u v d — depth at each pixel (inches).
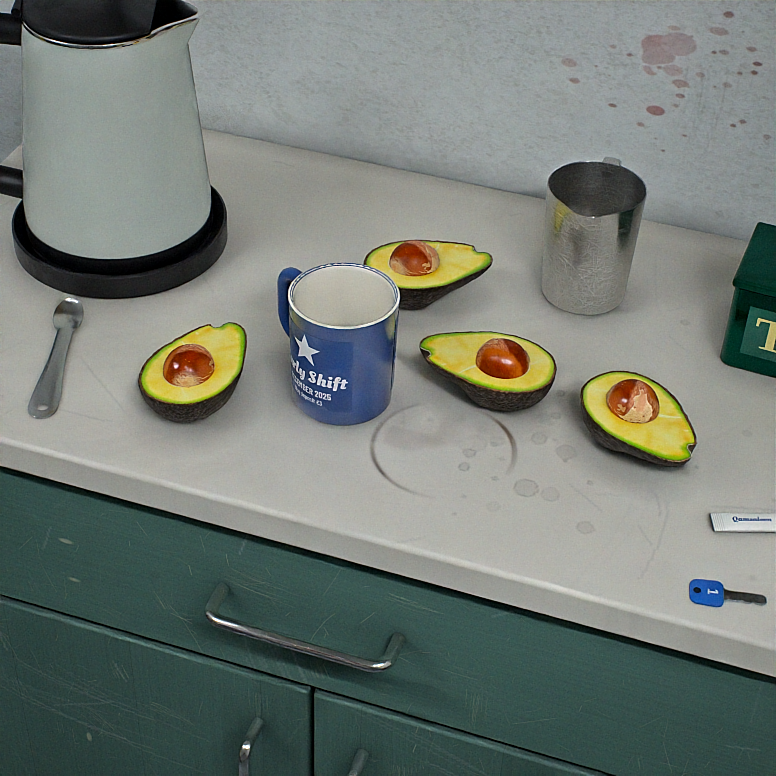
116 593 46.77
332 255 50.71
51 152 46.29
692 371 46.52
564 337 47.64
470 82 52.14
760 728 40.92
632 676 41.34
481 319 48.23
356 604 43.32
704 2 47.66
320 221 52.27
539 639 41.67
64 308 47.56
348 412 43.54
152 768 52.19
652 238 52.09
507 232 52.10
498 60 51.28
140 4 45.33
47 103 45.43
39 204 47.77
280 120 55.71
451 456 43.19
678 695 41.20
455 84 52.38
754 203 51.38
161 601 46.26
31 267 48.88
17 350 46.29
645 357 46.98
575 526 41.17
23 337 46.79
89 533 45.39
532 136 52.63
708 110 49.86
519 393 43.26
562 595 39.46
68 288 48.35
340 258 50.59
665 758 42.97
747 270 45.05
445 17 50.95
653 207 52.76
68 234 47.63
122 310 48.01
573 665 41.86
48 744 53.48
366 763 47.87
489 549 40.40
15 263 49.80
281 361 46.27
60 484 44.43
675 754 42.72
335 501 41.63
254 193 53.51
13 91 59.03
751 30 47.71
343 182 54.25
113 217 47.09
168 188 47.41
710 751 42.16
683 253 51.45
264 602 44.64
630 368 46.54
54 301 48.26
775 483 42.74
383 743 46.94
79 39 43.90
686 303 49.24
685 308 49.02
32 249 49.31
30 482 44.84
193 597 45.62
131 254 47.96
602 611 39.33
